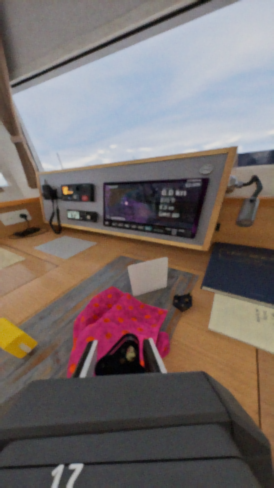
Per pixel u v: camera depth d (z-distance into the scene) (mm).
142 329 270
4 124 757
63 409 62
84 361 104
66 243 702
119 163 538
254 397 194
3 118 735
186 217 464
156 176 488
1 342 231
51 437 54
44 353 259
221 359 235
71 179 697
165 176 473
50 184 789
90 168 614
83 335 241
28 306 362
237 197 471
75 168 657
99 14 461
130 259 527
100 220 676
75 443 52
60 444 52
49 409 61
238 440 58
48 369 236
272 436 165
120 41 500
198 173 424
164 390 71
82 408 62
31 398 66
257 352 242
